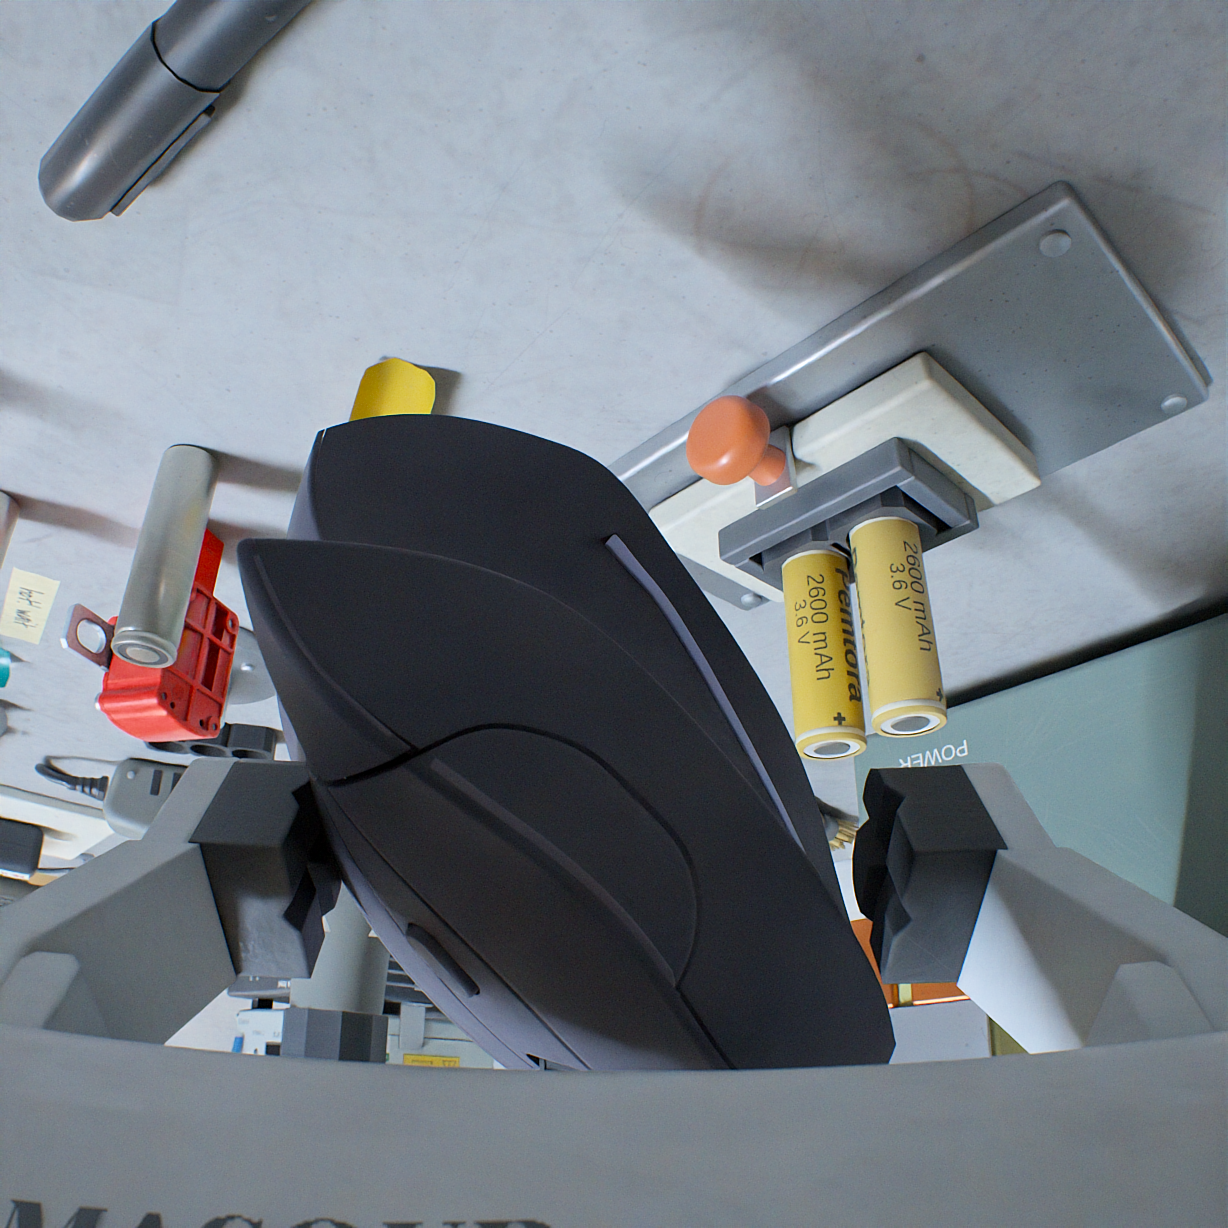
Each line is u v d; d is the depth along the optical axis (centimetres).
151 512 25.6
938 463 23.6
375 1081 5.2
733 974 7.8
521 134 17.5
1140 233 18.6
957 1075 5.2
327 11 14.9
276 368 23.7
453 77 16.3
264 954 9.1
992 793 9.2
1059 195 17.4
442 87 16.5
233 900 8.8
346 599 7.0
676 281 21.0
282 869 8.6
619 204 19.0
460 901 7.6
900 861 8.8
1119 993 6.6
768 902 8.2
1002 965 8.5
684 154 17.8
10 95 15.9
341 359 23.5
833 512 24.0
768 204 18.9
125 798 52.4
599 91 16.6
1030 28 14.6
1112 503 28.2
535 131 17.4
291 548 7.0
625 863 7.3
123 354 23.0
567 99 16.7
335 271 20.7
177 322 22.1
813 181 18.3
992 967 8.6
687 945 7.5
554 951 7.5
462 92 16.6
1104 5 14.0
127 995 8.0
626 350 23.1
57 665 41.6
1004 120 16.5
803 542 24.9
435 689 7.0
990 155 17.3
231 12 13.4
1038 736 36.4
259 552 6.8
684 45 15.6
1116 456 26.0
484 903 7.5
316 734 7.1
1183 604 34.0
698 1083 5.2
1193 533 29.5
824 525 24.9
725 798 8.1
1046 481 27.3
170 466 26.2
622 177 18.4
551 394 24.7
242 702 42.3
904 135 17.1
